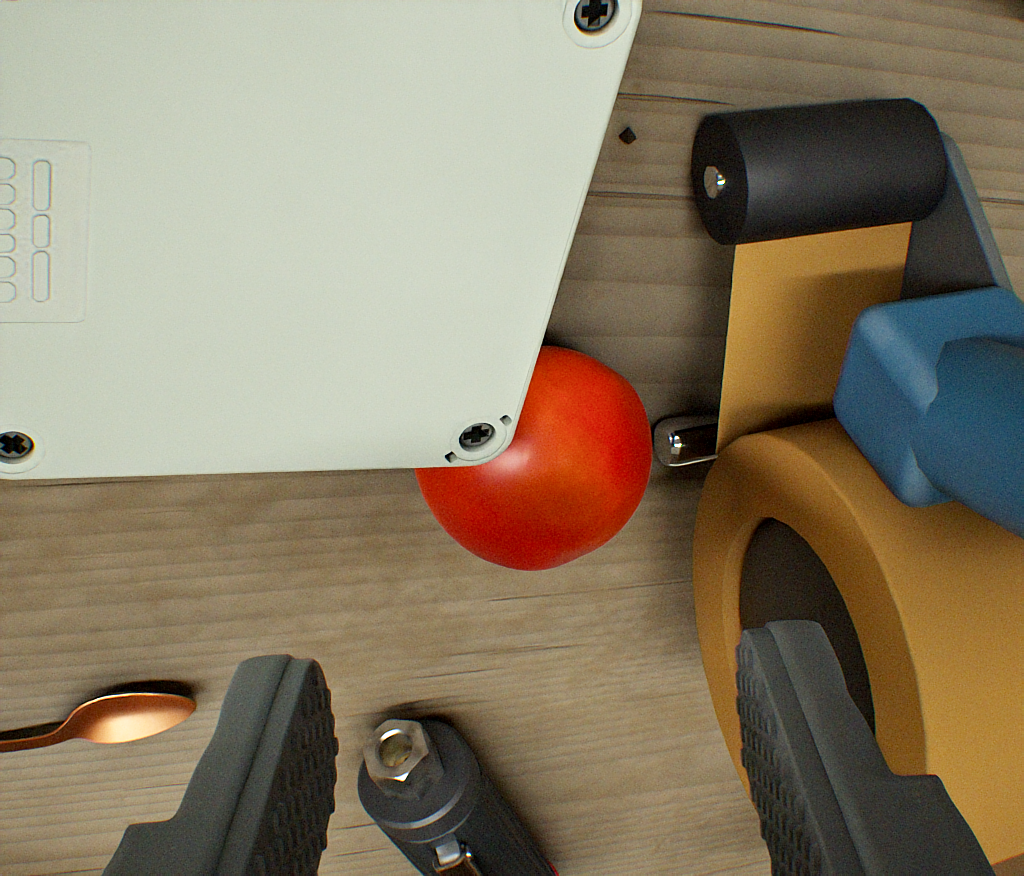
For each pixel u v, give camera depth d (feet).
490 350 0.756
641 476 0.915
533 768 1.460
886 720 0.803
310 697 0.537
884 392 0.800
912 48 0.921
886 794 0.415
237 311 0.680
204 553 1.054
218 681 1.175
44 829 1.256
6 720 1.122
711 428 1.093
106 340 0.666
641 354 1.054
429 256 0.695
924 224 0.936
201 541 1.044
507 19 0.611
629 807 1.604
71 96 0.567
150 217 0.624
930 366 0.771
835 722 0.460
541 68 0.636
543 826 1.568
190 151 0.606
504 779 1.457
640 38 0.847
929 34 0.916
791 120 0.868
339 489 1.052
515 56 0.627
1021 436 0.670
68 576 1.023
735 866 1.850
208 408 0.719
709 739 1.545
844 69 0.916
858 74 0.923
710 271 1.014
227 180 0.624
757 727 0.509
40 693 1.111
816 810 0.413
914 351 0.783
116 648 1.101
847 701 0.479
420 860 1.288
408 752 1.265
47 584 1.022
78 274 0.634
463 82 0.628
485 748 1.397
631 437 0.897
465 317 0.733
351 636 1.189
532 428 0.859
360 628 1.185
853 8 0.881
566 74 0.643
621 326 1.025
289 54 0.588
